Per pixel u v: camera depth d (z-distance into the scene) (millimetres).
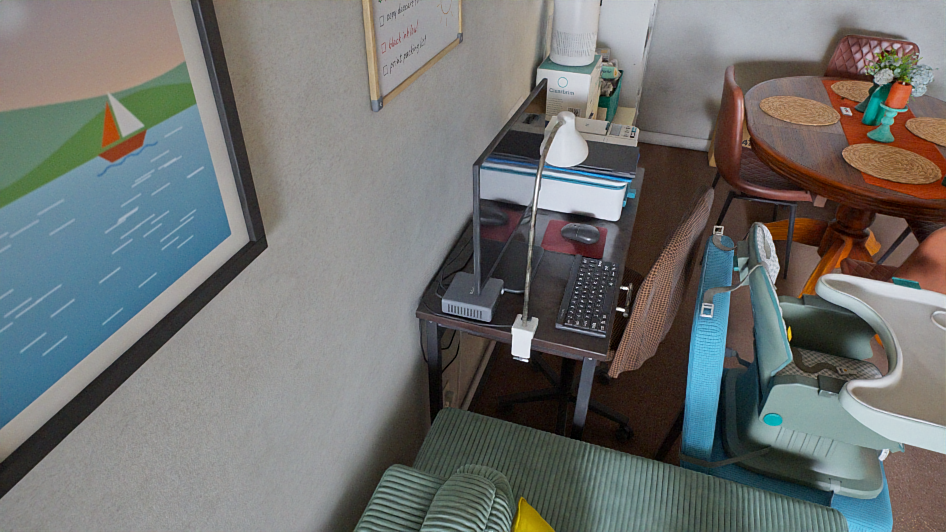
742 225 3414
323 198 961
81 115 512
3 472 496
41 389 527
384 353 1359
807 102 2899
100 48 517
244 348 833
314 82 870
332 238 1016
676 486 1373
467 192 1749
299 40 815
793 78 3203
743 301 2863
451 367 1973
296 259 919
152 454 697
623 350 1615
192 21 611
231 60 695
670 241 1503
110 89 535
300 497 1091
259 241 781
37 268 501
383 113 1110
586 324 1404
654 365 2514
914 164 2371
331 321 1073
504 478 1165
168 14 580
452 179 1588
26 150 472
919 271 1820
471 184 1773
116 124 548
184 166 640
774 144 2520
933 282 1818
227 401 819
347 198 1040
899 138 2590
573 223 1730
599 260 1613
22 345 501
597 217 1797
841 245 2704
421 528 1043
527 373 2469
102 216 553
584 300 1476
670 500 1347
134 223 591
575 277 1549
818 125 2691
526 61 2147
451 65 1409
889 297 1587
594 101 2459
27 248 489
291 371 971
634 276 2033
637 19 3082
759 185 2783
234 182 725
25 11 450
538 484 1375
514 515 1132
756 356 1628
